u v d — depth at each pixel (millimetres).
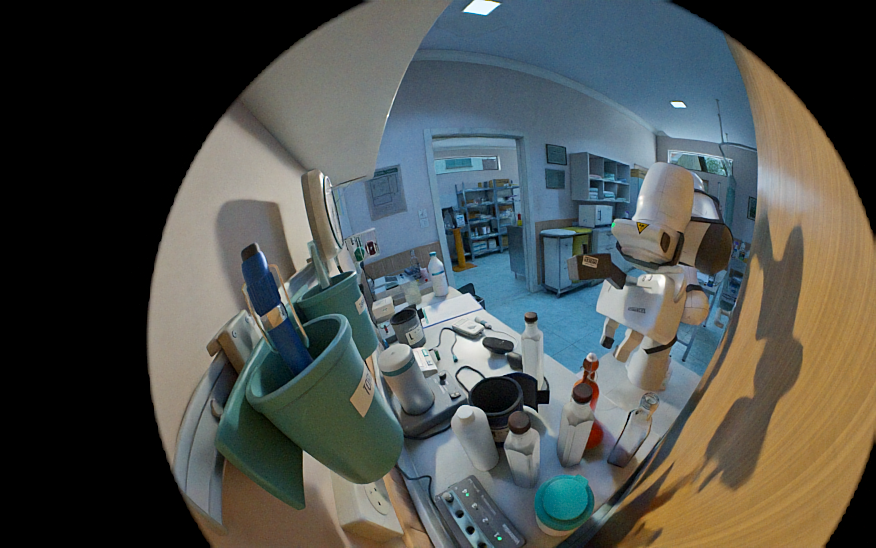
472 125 1604
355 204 1420
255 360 67
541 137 2065
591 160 2544
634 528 303
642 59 657
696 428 400
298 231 274
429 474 420
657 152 3429
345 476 91
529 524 329
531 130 1950
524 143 2000
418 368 488
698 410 495
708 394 465
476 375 676
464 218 4726
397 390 460
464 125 1564
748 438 131
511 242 3325
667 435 913
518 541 285
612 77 1162
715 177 2680
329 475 154
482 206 4854
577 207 2930
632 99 1599
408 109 1178
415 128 1339
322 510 107
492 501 352
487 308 2900
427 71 973
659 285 211
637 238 220
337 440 77
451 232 4251
